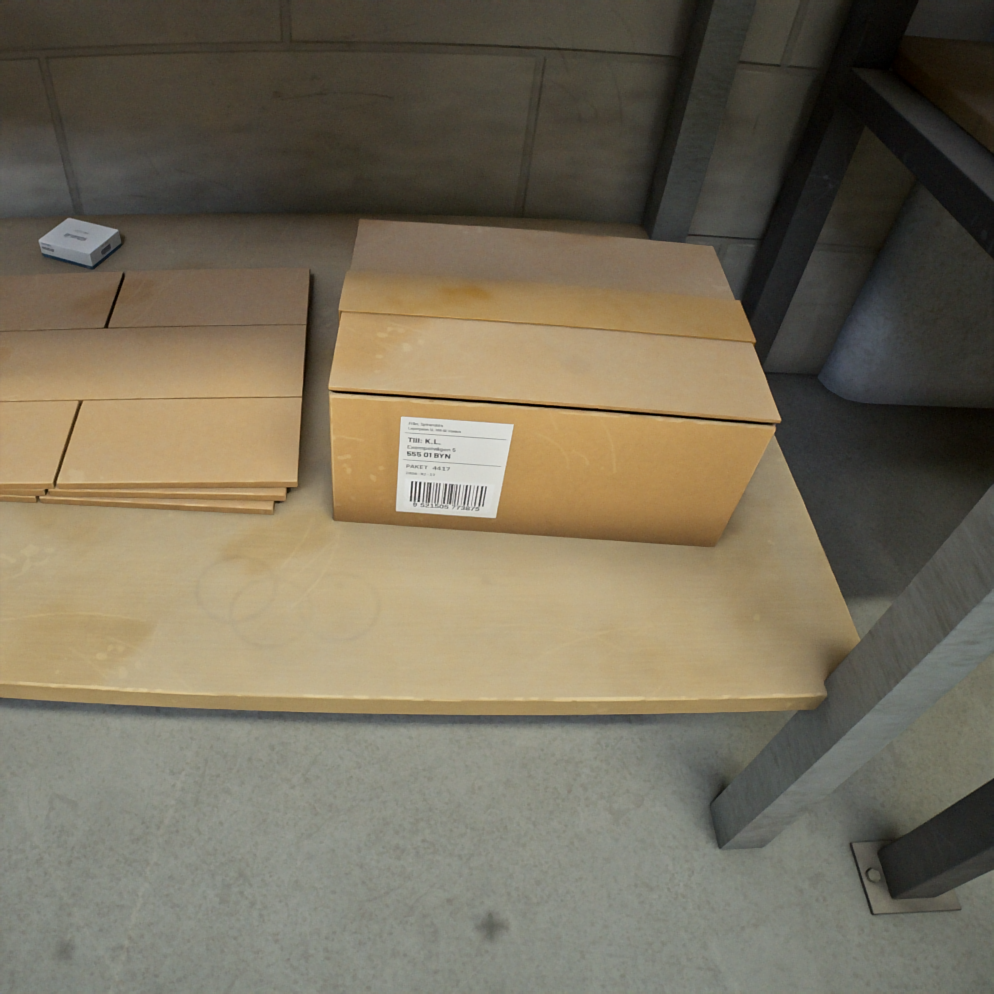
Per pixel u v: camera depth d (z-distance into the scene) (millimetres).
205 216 869
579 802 665
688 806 661
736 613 531
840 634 519
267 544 569
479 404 490
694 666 504
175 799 664
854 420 989
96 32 736
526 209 878
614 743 701
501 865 630
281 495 581
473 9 720
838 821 647
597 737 705
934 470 931
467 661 508
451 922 600
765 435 484
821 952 577
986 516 355
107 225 859
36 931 587
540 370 500
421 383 490
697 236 894
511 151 827
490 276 569
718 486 522
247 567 555
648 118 793
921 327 917
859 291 939
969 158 554
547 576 552
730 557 563
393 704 495
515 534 577
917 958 571
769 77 753
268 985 567
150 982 566
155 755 690
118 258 814
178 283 746
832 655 508
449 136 817
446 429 506
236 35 741
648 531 562
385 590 544
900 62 664
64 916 596
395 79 773
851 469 930
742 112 782
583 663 507
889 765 680
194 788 671
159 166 845
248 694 491
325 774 682
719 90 721
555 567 557
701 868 625
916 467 934
